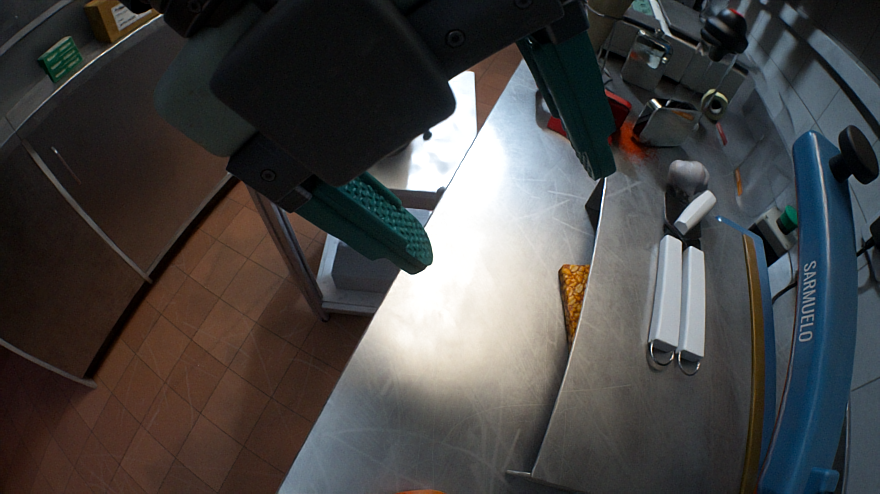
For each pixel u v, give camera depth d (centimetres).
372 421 25.6
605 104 10.5
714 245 30.2
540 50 8.9
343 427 25.1
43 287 64.6
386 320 30.7
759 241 32.3
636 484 18.0
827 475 9.8
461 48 7.5
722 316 25.6
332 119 6.0
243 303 120.5
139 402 92.0
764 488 13.5
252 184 9.4
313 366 110.9
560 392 21.8
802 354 16.0
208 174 127.7
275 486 86.3
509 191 40.3
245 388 103.2
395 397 26.9
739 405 20.9
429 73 5.7
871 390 16.7
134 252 101.3
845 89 29.7
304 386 106.6
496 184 40.7
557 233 37.5
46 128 55.0
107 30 60.6
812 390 13.8
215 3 5.1
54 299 69.3
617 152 46.6
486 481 23.4
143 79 81.5
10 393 73.3
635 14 60.1
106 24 59.3
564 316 32.1
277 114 5.6
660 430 20.2
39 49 51.1
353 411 25.9
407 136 6.6
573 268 33.4
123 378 95.3
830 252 16.5
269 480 87.1
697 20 63.7
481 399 27.3
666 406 21.2
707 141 52.4
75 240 74.7
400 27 5.1
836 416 12.3
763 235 37.0
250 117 5.5
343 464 23.4
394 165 64.3
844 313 14.7
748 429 19.8
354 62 5.2
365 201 13.7
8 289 51.4
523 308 32.3
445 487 23.0
